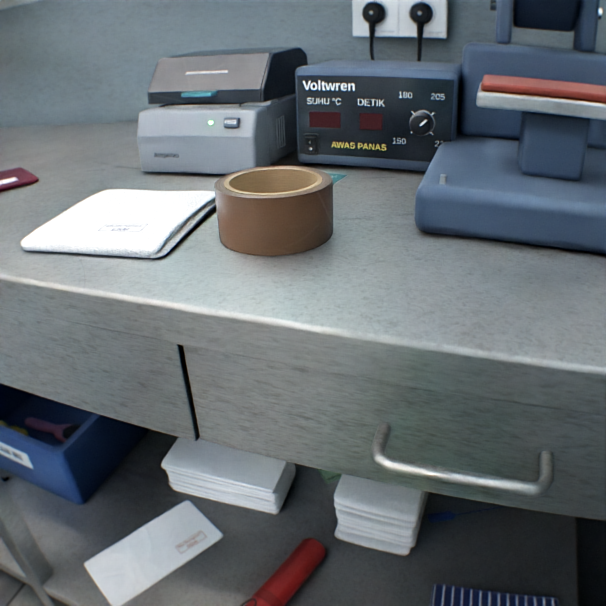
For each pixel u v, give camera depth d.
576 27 0.579
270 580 0.818
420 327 0.324
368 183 0.600
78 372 0.482
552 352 0.294
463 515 0.977
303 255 0.424
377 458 0.355
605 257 0.411
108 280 0.395
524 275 0.384
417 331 0.320
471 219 0.433
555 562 0.859
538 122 0.439
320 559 0.869
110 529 0.962
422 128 0.578
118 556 0.900
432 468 0.343
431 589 0.838
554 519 0.946
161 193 0.545
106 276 0.402
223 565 0.896
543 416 0.338
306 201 0.410
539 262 0.403
